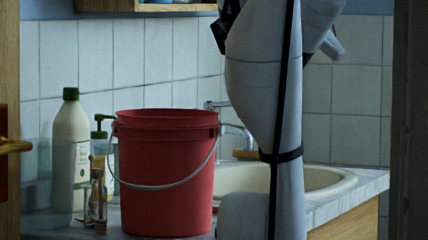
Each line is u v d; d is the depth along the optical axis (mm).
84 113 2259
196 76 2988
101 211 2038
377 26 3631
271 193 1487
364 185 2631
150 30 2736
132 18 2649
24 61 2248
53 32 2340
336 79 3691
